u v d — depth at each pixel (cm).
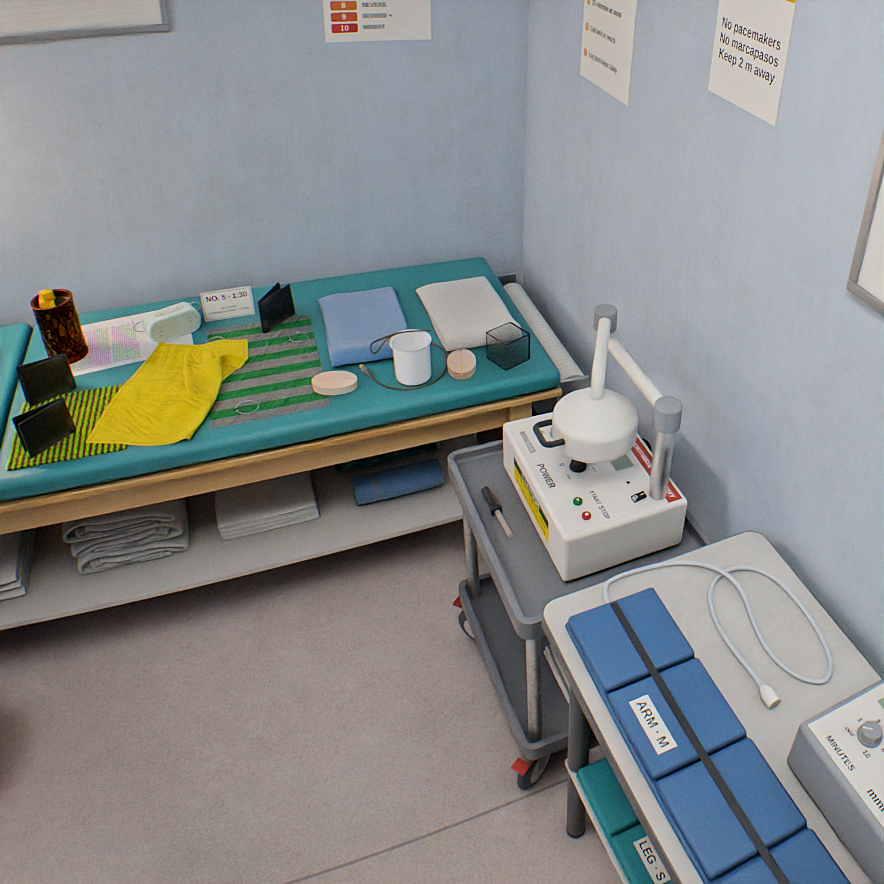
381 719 172.4
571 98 196.4
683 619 122.9
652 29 154.4
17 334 169.4
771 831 91.5
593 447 136.3
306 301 202.8
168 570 172.6
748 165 133.0
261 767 155.6
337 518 197.6
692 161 149.1
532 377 188.7
